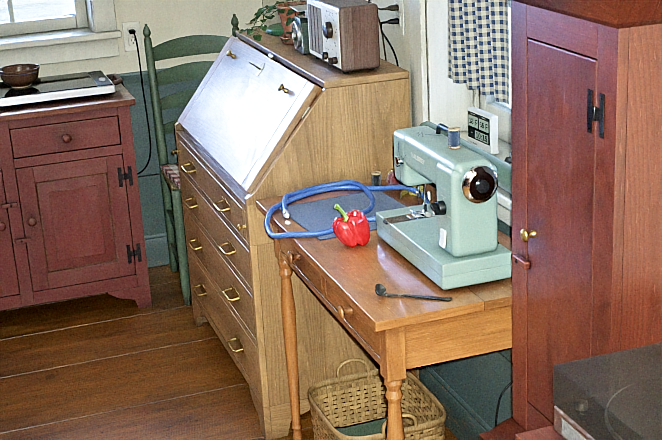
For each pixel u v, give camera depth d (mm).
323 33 3358
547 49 2110
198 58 4774
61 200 4320
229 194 3484
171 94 4723
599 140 1989
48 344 4276
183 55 4726
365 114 3327
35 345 4274
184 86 4788
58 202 4319
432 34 3248
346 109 3303
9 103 4221
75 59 4598
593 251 2070
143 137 4794
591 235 2064
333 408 3480
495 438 2511
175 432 3609
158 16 4671
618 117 1930
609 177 1977
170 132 4744
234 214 3455
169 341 4244
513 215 2344
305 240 2936
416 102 3349
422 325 2539
